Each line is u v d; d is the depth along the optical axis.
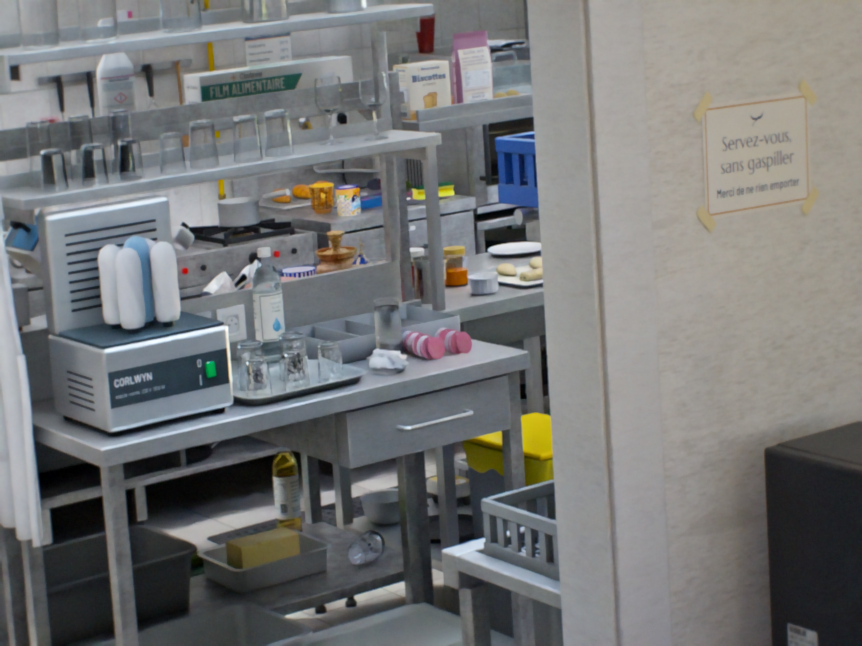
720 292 3.145
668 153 3.065
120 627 4.925
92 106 8.150
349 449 5.210
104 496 4.896
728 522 3.197
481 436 5.831
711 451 3.165
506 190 3.650
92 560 6.106
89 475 5.656
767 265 3.191
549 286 3.101
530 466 5.639
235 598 5.999
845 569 2.987
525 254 6.883
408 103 6.042
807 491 3.029
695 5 3.066
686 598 3.165
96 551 6.114
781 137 3.181
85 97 8.190
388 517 6.626
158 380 4.956
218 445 8.065
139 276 4.961
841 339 3.291
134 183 5.173
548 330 3.118
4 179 5.238
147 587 5.851
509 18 9.252
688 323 3.116
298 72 5.871
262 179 8.624
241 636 5.608
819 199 3.237
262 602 5.944
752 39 3.133
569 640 3.184
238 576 6.023
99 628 5.788
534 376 7.058
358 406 5.197
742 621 3.232
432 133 5.673
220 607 5.594
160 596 5.881
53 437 5.046
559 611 5.707
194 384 5.009
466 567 3.866
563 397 3.111
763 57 3.148
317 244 7.991
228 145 5.572
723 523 3.191
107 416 4.900
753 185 3.159
